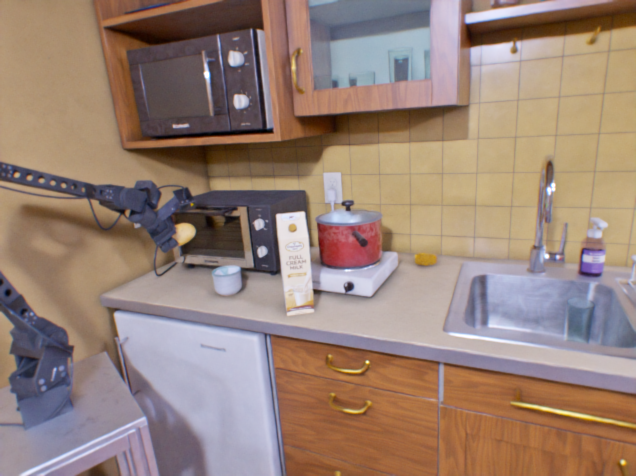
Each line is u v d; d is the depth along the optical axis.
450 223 1.414
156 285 1.363
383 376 1.016
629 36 1.088
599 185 1.210
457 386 0.943
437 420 0.990
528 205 1.301
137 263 1.445
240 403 1.200
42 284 1.149
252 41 1.100
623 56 1.105
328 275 1.182
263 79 1.154
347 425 1.106
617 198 1.202
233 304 1.176
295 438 1.198
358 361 1.033
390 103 1.068
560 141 1.217
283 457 1.284
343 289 1.162
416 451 1.040
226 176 1.728
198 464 1.366
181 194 1.211
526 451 0.930
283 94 1.124
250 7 1.153
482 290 1.274
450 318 1.002
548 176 1.007
